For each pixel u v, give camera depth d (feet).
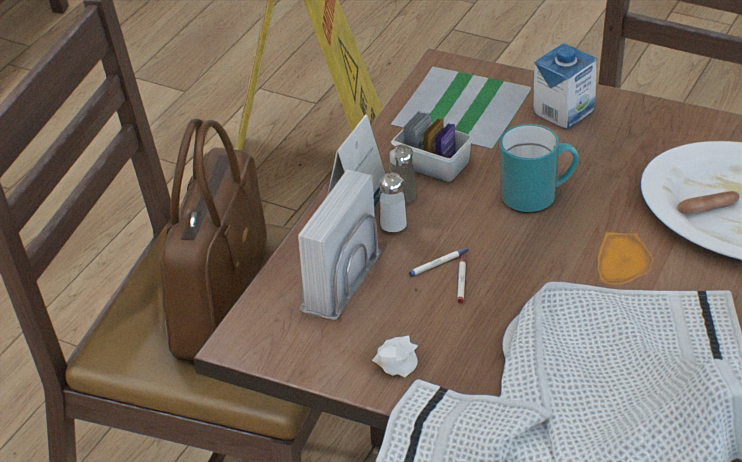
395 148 7.399
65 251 11.255
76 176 11.916
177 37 13.319
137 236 11.351
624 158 7.745
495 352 6.755
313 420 8.240
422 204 7.534
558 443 6.274
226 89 12.710
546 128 7.426
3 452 9.811
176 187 7.799
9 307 10.827
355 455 9.680
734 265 7.118
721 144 7.694
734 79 12.544
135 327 8.378
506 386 6.475
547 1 13.523
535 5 13.481
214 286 7.872
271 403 7.917
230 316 6.991
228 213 8.025
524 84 8.255
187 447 9.790
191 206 8.046
